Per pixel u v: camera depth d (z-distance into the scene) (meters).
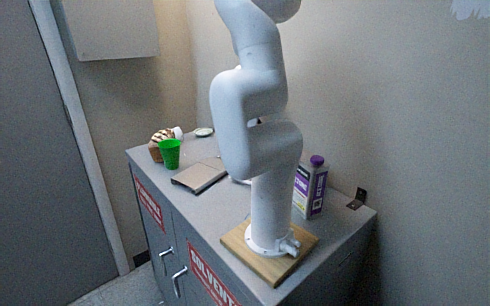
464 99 0.536
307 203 0.701
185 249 0.826
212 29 1.144
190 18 1.258
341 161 0.814
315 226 0.701
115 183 1.333
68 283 1.357
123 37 1.049
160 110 1.358
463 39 0.513
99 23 0.982
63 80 1.034
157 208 0.960
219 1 0.457
